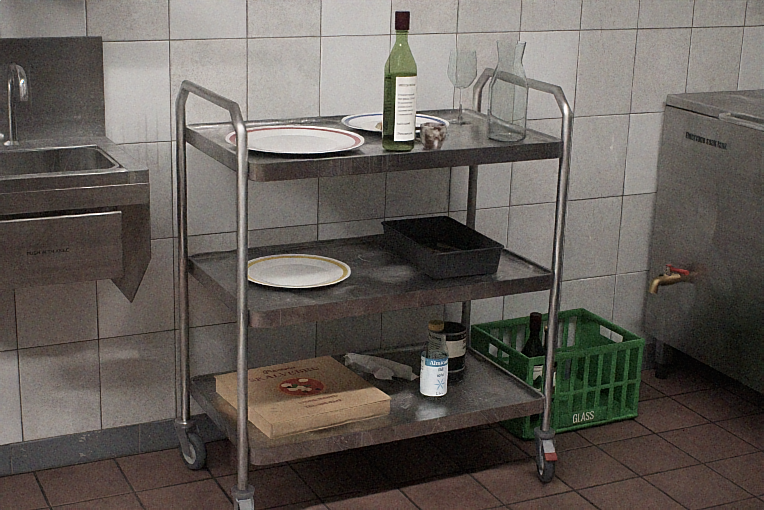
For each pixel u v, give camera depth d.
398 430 2.965
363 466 3.264
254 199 3.243
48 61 2.907
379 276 3.027
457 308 3.614
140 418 3.271
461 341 3.316
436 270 3.006
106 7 2.945
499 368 3.341
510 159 2.901
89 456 3.237
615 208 3.766
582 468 3.292
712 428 3.566
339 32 3.220
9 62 2.870
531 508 3.069
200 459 3.173
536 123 3.560
